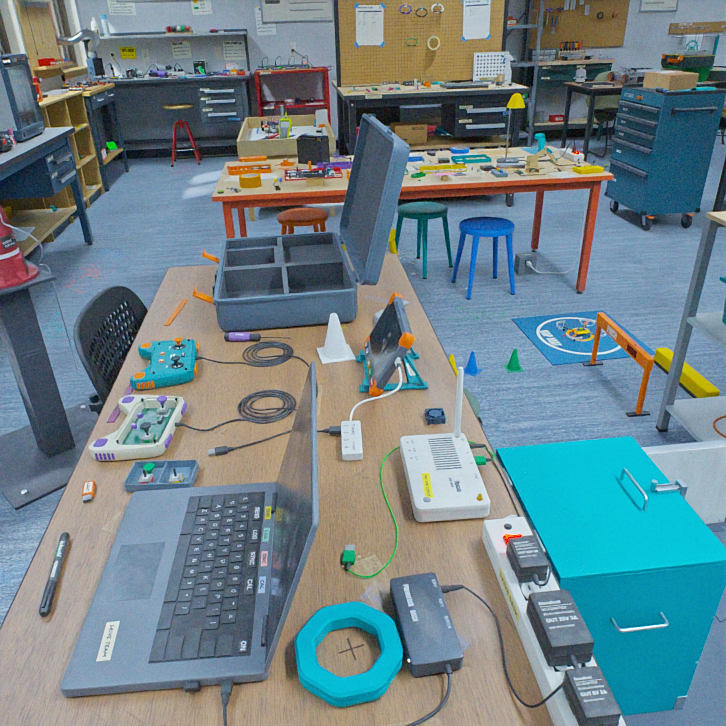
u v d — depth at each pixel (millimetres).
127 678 684
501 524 848
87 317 1481
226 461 1045
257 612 755
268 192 3026
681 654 1302
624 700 1358
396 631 722
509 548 783
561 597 697
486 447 1039
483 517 905
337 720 653
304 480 696
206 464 1040
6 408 2606
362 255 1606
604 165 6403
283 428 1125
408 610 743
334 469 1019
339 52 5005
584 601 1189
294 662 714
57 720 662
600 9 7225
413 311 1558
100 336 1522
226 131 7435
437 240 4406
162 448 1058
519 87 4678
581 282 3454
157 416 1150
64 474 2187
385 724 648
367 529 897
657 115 4119
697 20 7415
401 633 730
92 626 744
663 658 1302
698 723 1367
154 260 4199
